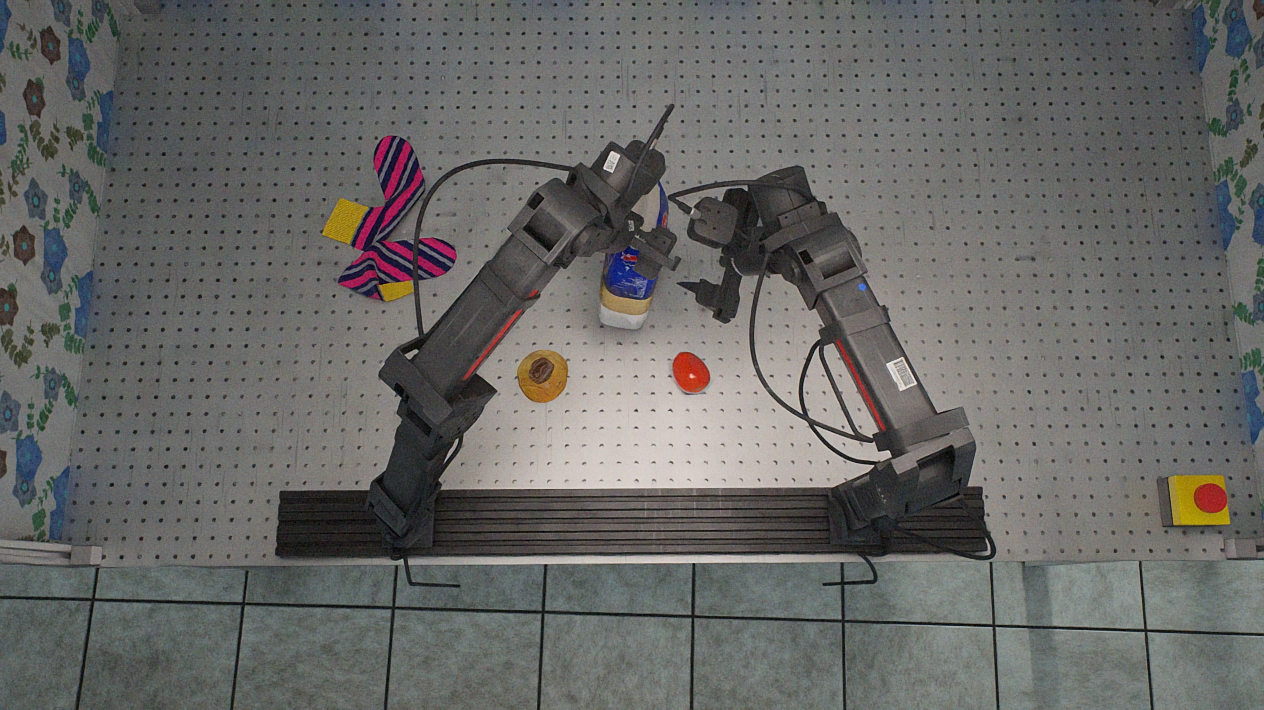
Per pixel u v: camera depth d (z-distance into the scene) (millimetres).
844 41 1647
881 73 1635
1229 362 1530
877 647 2210
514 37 1648
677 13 1658
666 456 1498
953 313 1546
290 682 2193
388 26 1652
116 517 1478
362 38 1648
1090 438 1504
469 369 1059
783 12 1659
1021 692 2190
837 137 1610
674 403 1515
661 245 1187
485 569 2246
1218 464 1496
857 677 2196
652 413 1512
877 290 1554
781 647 2210
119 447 1500
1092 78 1633
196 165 1599
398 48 1648
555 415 1511
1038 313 1546
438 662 2202
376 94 1626
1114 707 2183
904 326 1553
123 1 1618
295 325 1541
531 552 1437
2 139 1340
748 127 1614
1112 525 1476
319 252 1567
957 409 1011
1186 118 1617
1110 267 1563
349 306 1548
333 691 2189
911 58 1641
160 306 1548
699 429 1507
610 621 2222
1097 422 1509
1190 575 2245
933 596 2234
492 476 1491
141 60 1639
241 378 1523
